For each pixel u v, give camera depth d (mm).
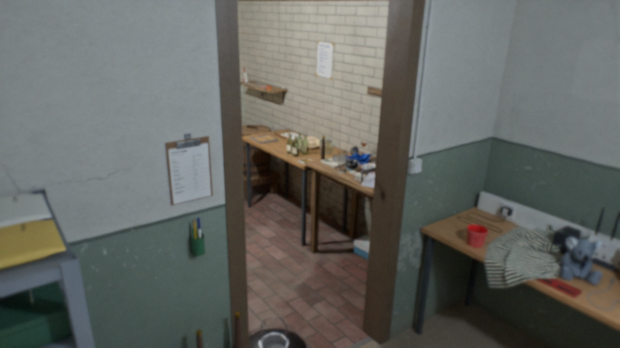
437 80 2316
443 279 2967
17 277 931
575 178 2434
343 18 3667
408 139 2317
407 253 2632
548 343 2755
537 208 2641
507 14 2494
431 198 2605
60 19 1272
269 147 4027
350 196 4048
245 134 4564
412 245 2637
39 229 1075
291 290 3272
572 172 2440
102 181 1477
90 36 1329
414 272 2737
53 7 1254
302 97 4353
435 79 2304
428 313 2987
